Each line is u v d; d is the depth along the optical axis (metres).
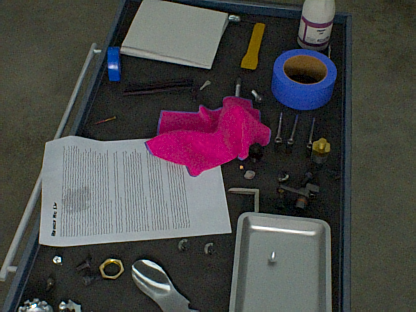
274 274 0.974
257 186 1.094
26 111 2.396
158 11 1.366
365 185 2.206
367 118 2.411
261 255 0.995
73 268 0.985
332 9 1.257
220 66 1.287
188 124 1.175
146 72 1.271
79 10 2.791
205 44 1.303
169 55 1.278
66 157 1.098
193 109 1.209
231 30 1.361
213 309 0.946
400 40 2.708
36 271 0.980
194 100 1.218
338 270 0.993
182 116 1.193
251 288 0.957
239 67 1.287
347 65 1.264
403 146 2.325
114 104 1.212
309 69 1.263
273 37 1.349
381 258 2.020
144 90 1.238
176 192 1.082
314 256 0.995
